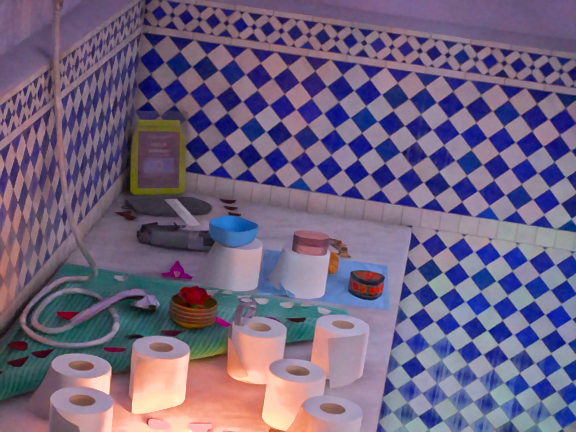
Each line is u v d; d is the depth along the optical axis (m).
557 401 4.112
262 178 4.015
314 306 3.330
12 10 2.928
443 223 3.980
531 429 4.154
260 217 3.931
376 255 3.757
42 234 3.230
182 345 2.850
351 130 3.929
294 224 3.910
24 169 3.000
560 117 3.830
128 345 2.986
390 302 3.466
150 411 2.799
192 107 3.974
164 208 3.883
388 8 3.823
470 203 3.949
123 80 3.791
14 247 3.023
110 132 3.739
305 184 4.002
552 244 3.954
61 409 2.543
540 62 3.788
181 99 3.973
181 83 3.957
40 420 2.718
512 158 3.888
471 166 3.913
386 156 3.940
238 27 3.878
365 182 3.974
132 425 2.741
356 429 2.648
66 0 3.321
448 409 4.172
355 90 3.890
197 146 4.011
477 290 4.033
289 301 3.343
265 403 2.813
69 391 2.611
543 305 4.019
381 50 3.842
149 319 3.143
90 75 3.430
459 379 4.134
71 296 3.212
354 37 3.841
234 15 3.868
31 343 2.963
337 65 3.872
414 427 4.208
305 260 3.388
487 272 4.010
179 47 3.921
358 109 3.906
